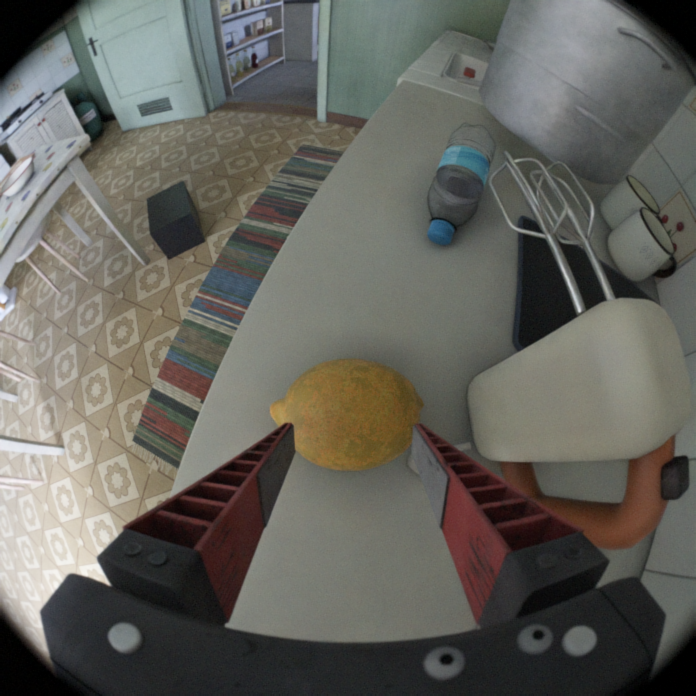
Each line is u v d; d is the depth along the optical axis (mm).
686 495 172
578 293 121
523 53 174
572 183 384
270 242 1286
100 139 1632
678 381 75
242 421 219
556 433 121
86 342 1049
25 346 986
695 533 129
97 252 1213
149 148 1538
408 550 196
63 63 765
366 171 322
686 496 172
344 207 298
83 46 765
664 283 306
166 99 1581
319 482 210
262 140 1569
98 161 1504
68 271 1161
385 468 217
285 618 167
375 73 1255
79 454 881
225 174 1439
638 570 181
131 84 1216
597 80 137
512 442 162
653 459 78
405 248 286
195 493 73
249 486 81
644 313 85
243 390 227
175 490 194
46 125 923
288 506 201
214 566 51
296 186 1423
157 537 55
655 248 249
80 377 993
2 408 842
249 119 1667
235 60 1715
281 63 2146
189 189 1388
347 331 251
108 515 820
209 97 1588
